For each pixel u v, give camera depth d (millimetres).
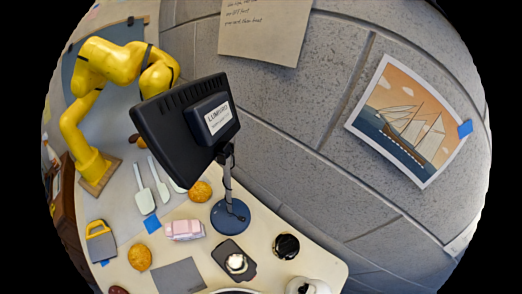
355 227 227
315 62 153
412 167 117
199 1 199
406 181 132
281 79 197
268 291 214
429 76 69
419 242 125
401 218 150
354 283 331
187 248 256
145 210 278
